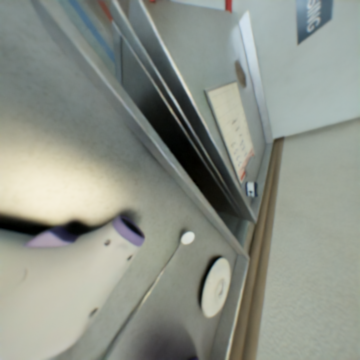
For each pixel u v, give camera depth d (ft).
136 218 0.374
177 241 0.493
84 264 0.198
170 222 0.470
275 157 1.743
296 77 1.315
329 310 0.620
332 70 1.143
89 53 0.229
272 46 1.255
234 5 1.207
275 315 0.716
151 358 0.400
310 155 1.402
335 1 0.910
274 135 1.914
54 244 0.203
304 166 1.344
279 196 1.267
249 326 0.737
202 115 0.488
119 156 0.343
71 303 0.177
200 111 0.479
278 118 1.706
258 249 1.013
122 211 0.346
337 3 0.911
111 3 0.354
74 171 0.275
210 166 0.738
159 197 0.436
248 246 1.096
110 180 0.326
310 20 1.024
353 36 0.966
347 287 0.636
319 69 1.184
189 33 0.576
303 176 1.263
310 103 1.399
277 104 1.594
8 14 0.216
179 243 0.501
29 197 0.229
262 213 1.228
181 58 0.533
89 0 2.560
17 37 0.223
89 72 0.260
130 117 0.301
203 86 0.650
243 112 1.065
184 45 0.549
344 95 1.209
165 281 0.447
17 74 0.222
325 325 0.598
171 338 0.461
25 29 0.230
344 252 0.727
